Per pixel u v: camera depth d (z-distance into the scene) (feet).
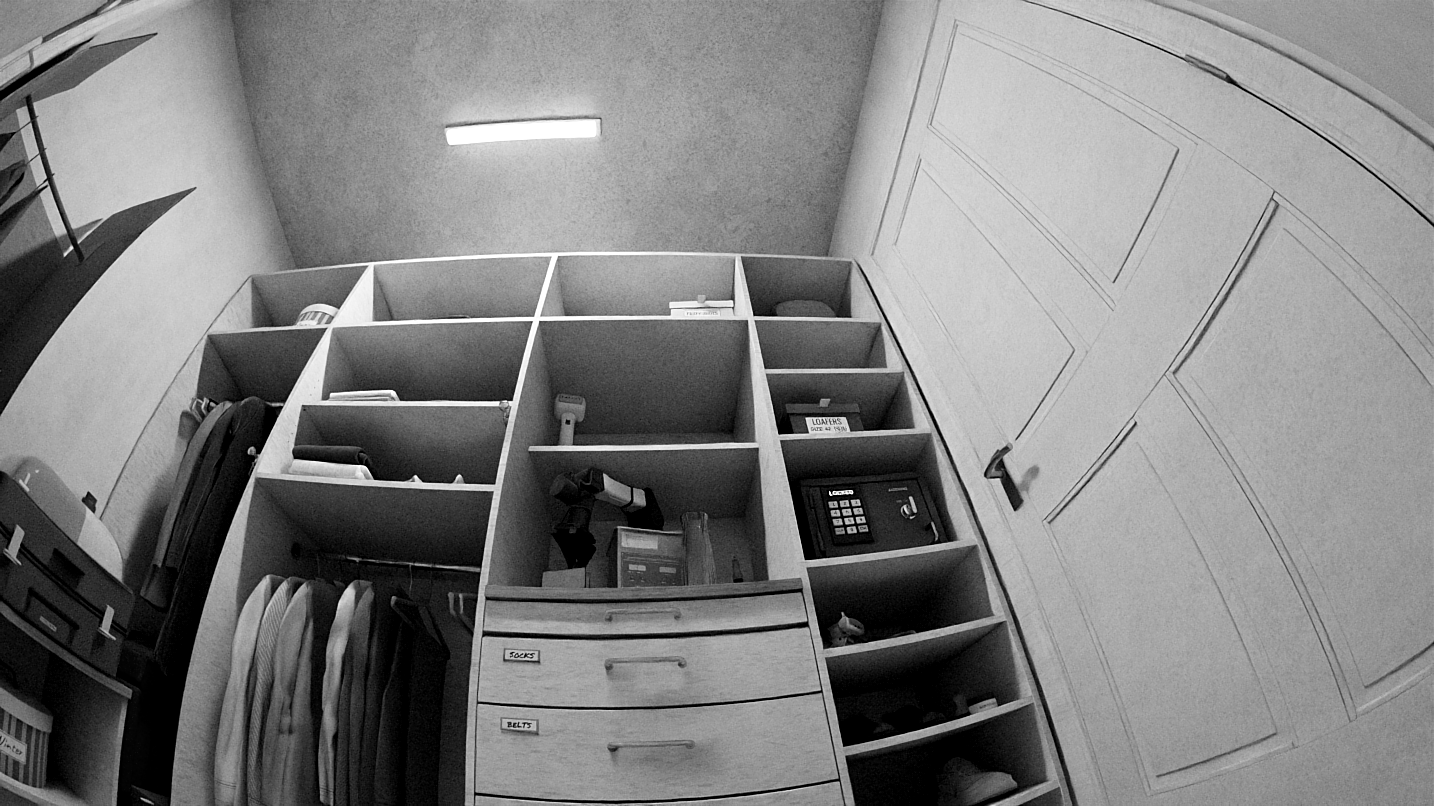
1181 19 1.692
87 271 1.626
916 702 4.450
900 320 5.445
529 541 4.366
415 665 3.091
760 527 4.925
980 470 4.005
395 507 3.659
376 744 2.453
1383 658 0.784
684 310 5.649
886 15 5.269
